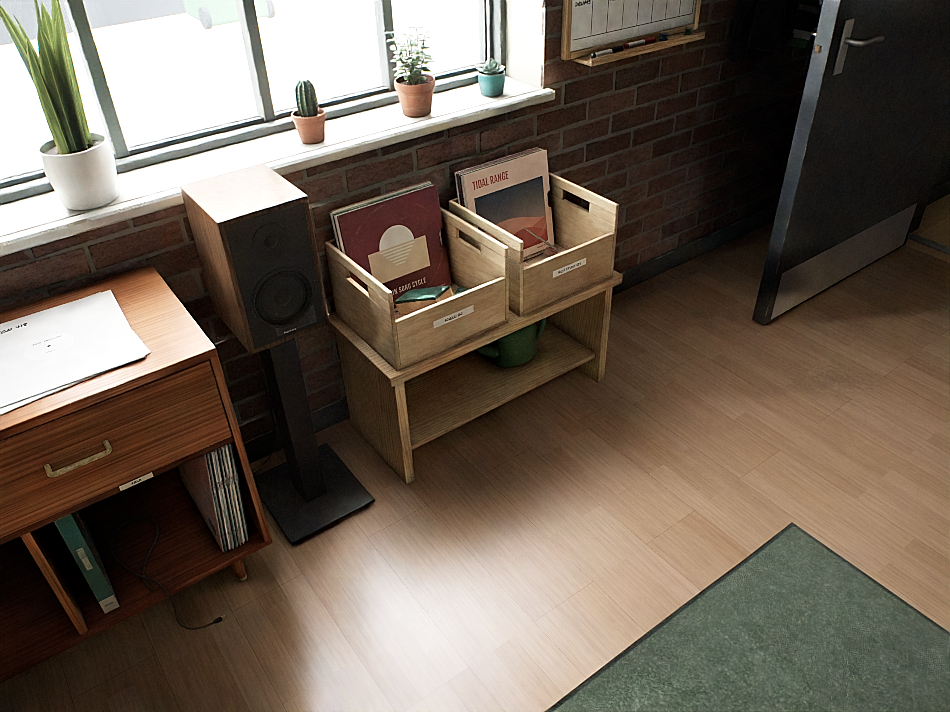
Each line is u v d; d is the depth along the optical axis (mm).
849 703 1602
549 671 1695
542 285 2114
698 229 3141
